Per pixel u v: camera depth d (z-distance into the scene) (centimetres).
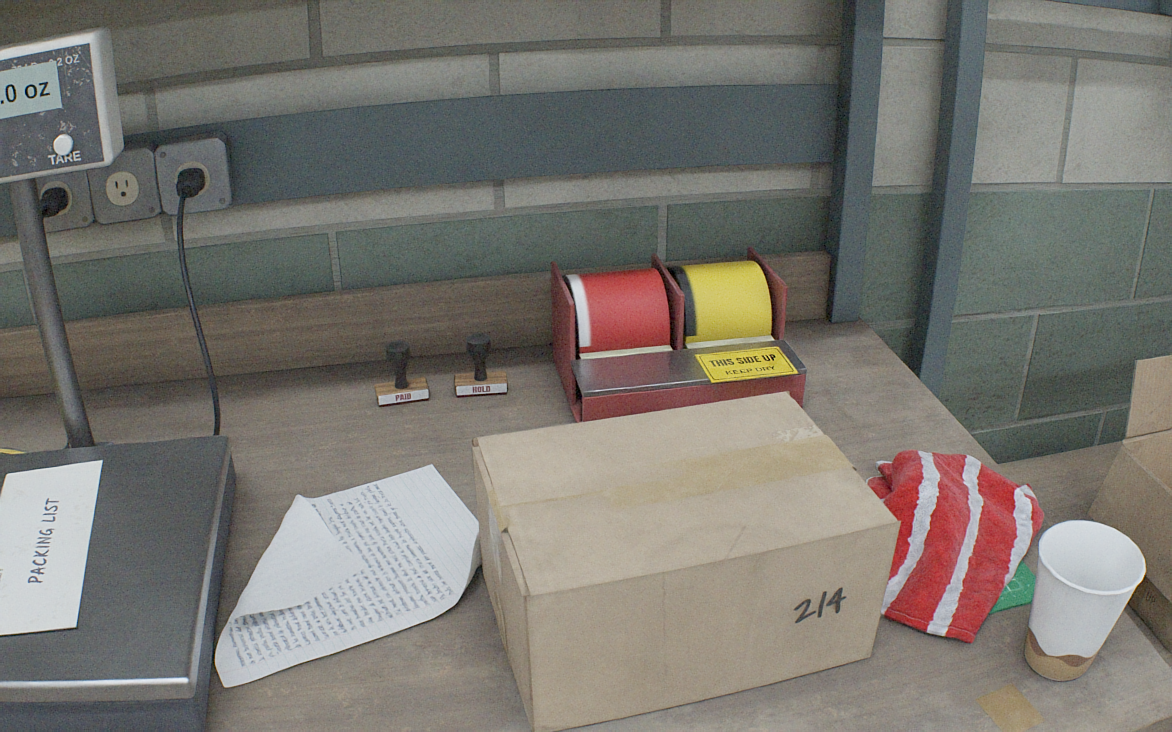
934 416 110.1
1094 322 149.7
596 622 66.9
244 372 119.5
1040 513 90.0
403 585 85.8
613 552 68.2
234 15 104.8
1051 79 128.1
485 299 121.6
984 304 143.2
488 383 114.2
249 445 105.5
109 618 69.1
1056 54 126.8
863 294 138.2
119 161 102.4
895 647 78.1
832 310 130.1
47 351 87.7
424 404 113.3
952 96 119.9
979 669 75.1
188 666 65.5
